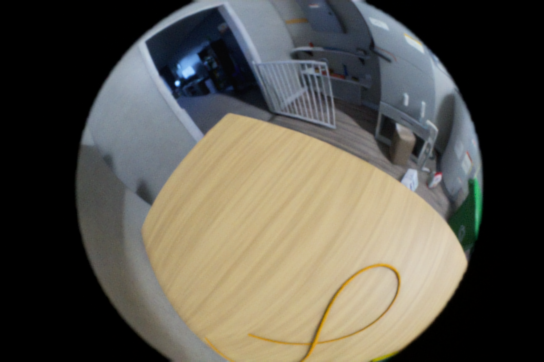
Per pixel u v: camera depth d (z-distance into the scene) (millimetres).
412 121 715
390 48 304
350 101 1604
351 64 1125
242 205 214
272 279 156
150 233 248
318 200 188
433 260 84
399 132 833
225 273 172
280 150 243
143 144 802
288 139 250
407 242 124
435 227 108
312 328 110
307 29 901
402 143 852
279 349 95
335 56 1155
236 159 261
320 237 167
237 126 312
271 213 197
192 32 1155
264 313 135
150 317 55
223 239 197
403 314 62
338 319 108
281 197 204
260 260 171
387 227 145
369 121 1396
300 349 90
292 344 96
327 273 144
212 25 1014
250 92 2429
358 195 176
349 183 187
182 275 182
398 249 126
